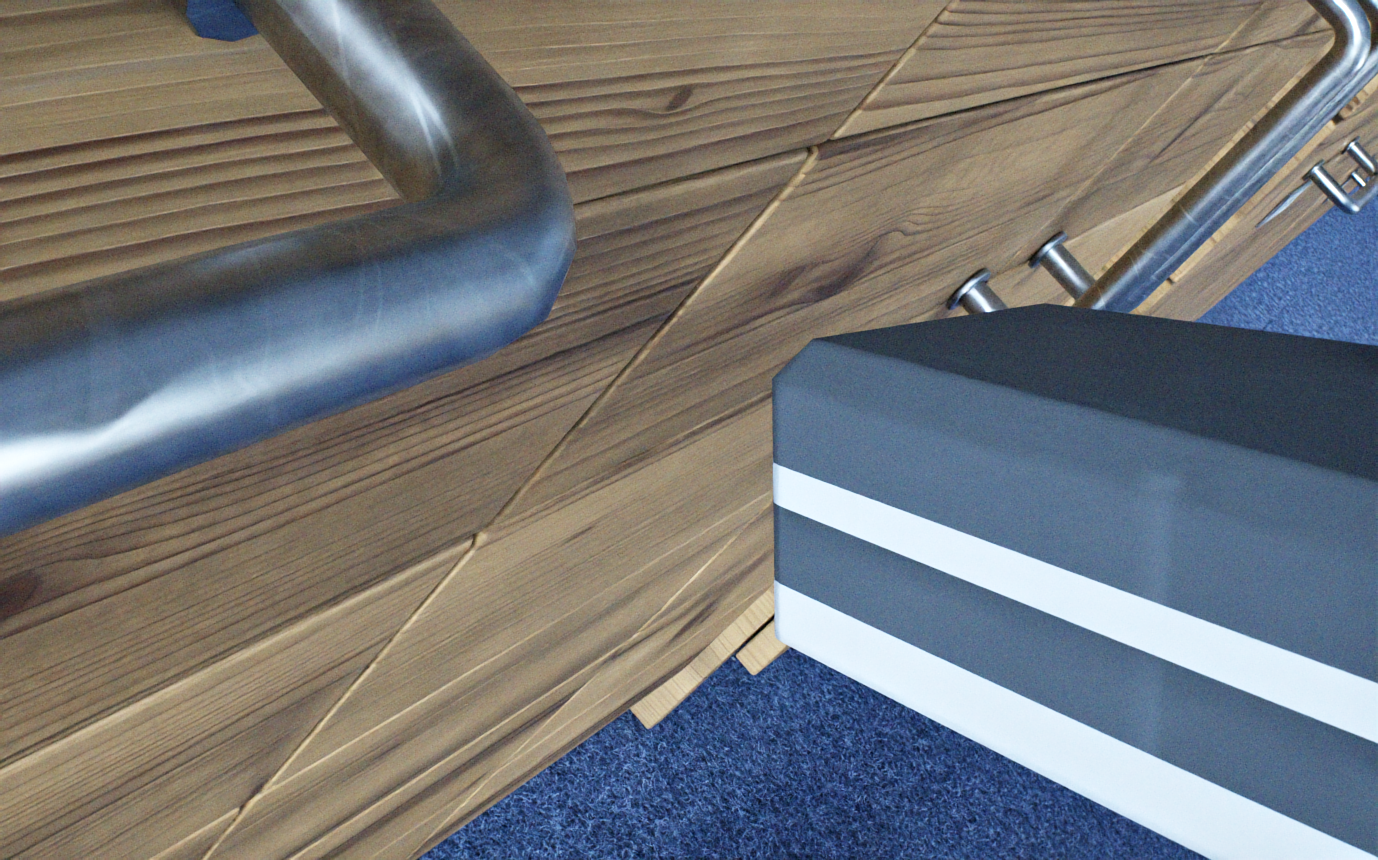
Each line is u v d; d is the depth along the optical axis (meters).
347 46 0.119
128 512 0.202
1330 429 0.062
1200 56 0.541
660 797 1.139
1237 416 0.065
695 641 0.966
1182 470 0.061
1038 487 0.067
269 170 0.158
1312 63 0.857
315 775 0.445
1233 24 0.524
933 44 0.291
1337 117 0.878
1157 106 0.549
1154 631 0.062
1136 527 0.062
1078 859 1.378
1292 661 0.056
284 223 0.170
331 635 0.328
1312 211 2.070
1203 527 0.059
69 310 0.080
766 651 1.113
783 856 1.172
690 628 0.877
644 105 0.216
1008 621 0.070
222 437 0.088
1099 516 0.064
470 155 0.115
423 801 0.666
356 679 0.385
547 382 0.292
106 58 0.124
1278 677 0.057
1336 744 0.055
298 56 0.121
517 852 1.032
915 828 1.279
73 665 0.232
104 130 0.132
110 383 0.079
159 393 0.082
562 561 0.445
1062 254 0.629
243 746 0.351
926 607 0.074
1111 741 0.065
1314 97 0.490
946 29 0.289
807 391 0.081
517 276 0.108
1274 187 0.886
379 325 0.096
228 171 0.152
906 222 0.404
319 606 0.304
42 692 0.231
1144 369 0.074
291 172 0.162
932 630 0.074
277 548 0.258
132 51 0.126
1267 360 0.076
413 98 0.117
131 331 0.082
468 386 0.261
